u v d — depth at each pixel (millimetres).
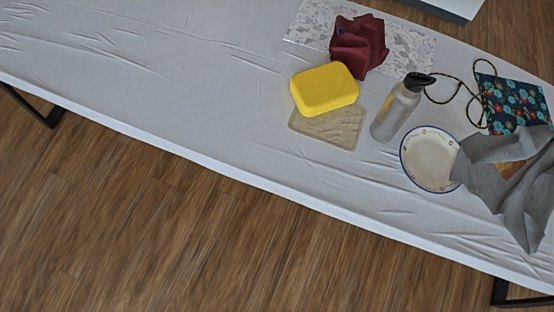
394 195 829
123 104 941
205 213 1580
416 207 817
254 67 993
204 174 1662
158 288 1433
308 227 1555
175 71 989
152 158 1696
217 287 1440
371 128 885
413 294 1421
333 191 836
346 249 1511
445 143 873
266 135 900
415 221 802
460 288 1423
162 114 926
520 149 875
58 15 1111
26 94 1873
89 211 1575
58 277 1435
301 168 861
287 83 971
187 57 1011
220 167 910
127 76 983
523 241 769
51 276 1435
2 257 1457
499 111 941
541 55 2057
